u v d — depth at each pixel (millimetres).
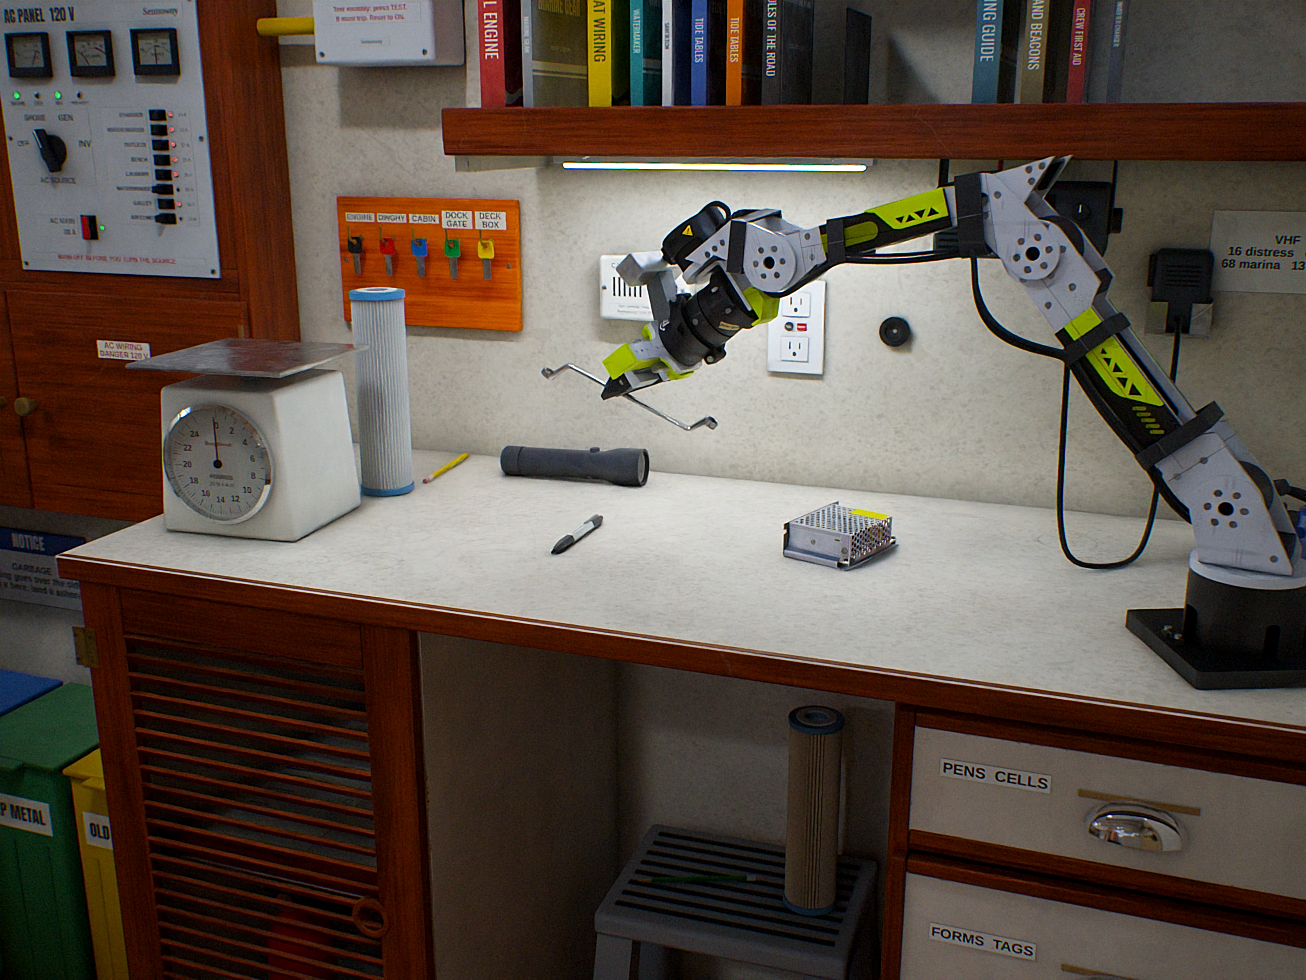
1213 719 993
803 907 1566
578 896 1747
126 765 1441
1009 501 1557
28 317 1858
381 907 1360
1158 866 1060
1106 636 1153
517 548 1395
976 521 1489
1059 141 1218
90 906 1815
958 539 1424
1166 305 1396
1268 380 1424
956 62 1453
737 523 1483
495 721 1455
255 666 1682
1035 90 1243
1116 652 1118
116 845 1479
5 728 1878
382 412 1565
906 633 1160
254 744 1696
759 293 1255
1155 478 1087
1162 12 1369
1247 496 1050
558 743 1632
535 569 1329
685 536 1436
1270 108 1151
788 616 1201
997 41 1243
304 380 1441
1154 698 1028
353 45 1613
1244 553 1061
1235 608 1062
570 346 1707
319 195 1782
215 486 1418
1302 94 1344
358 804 1628
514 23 1437
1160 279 1396
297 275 1827
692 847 1715
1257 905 1036
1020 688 1045
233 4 1650
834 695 1702
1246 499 1050
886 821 1722
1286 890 1028
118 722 1428
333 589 1272
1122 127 1197
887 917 1158
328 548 1396
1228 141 1169
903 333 1542
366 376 1555
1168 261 1388
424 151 1710
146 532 1452
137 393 1822
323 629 1296
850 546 1323
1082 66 1223
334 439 1487
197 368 1365
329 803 1353
